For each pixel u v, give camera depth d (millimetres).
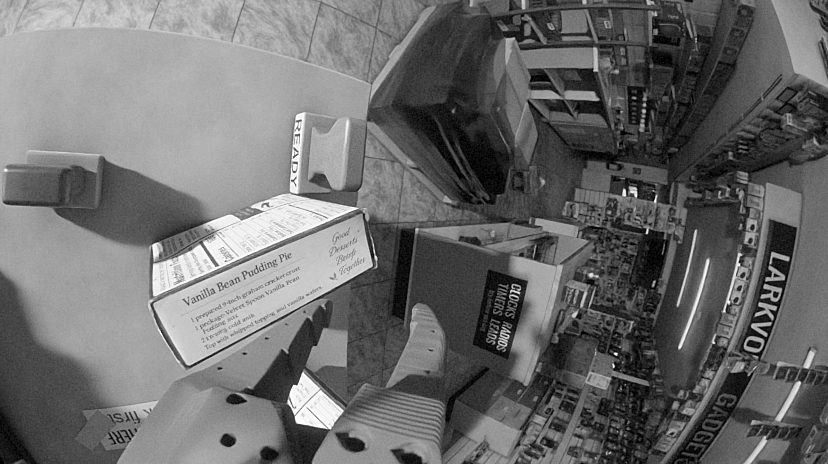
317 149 175
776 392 581
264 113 169
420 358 79
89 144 84
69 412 61
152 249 119
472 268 1357
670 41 1385
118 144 99
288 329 87
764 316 1003
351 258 141
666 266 4376
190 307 82
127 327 113
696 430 1262
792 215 842
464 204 2151
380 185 1489
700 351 1801
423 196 1770
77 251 85
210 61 130
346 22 1105
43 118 51
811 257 581
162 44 102
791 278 825
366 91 229
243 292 99
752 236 1132
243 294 99
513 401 2627
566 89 2319
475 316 1351
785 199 895
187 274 88
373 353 1691
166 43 104
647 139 3743
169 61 110
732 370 974
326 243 129
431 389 67
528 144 1354
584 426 2473
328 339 248
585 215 4811
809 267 593
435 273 1500
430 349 84
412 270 1603
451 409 2713
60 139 66
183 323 80
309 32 992
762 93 689
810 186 619
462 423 2610
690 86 1673
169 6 538
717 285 1855
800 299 644
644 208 4232
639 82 2302
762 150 1013
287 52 952
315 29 1007
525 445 2405
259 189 179
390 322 1759
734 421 965
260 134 171
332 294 244
